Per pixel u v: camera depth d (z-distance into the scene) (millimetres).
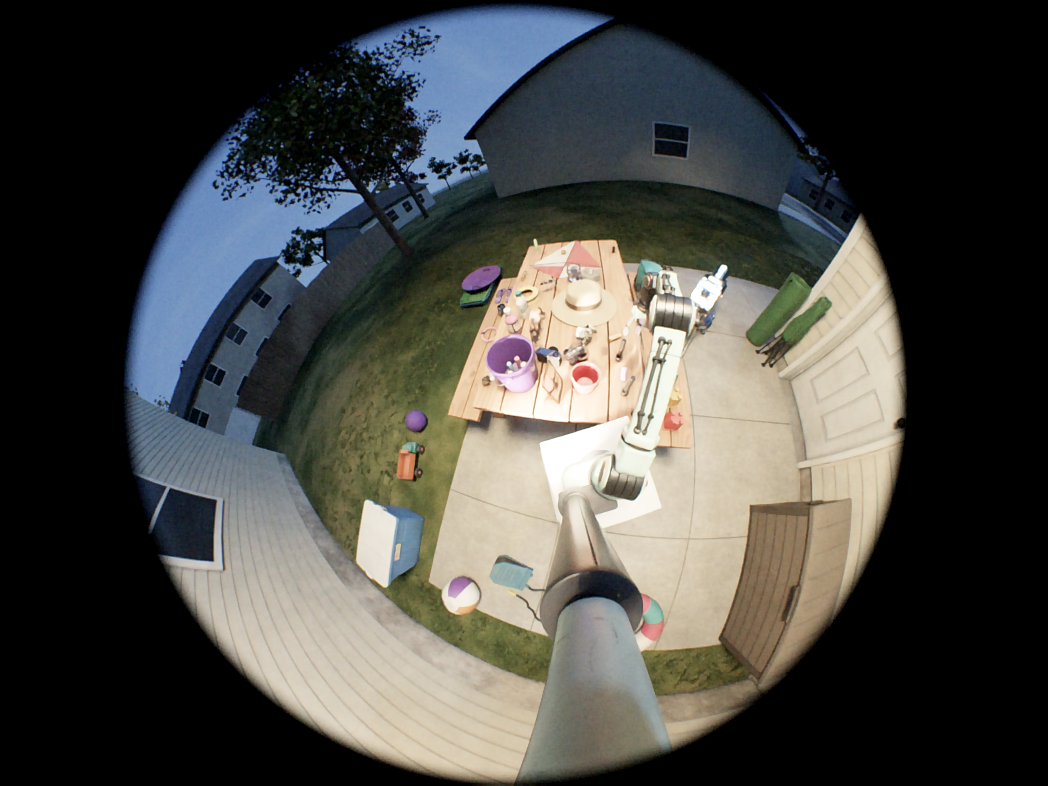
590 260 1060
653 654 446
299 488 2097
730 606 401
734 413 980
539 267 1167
